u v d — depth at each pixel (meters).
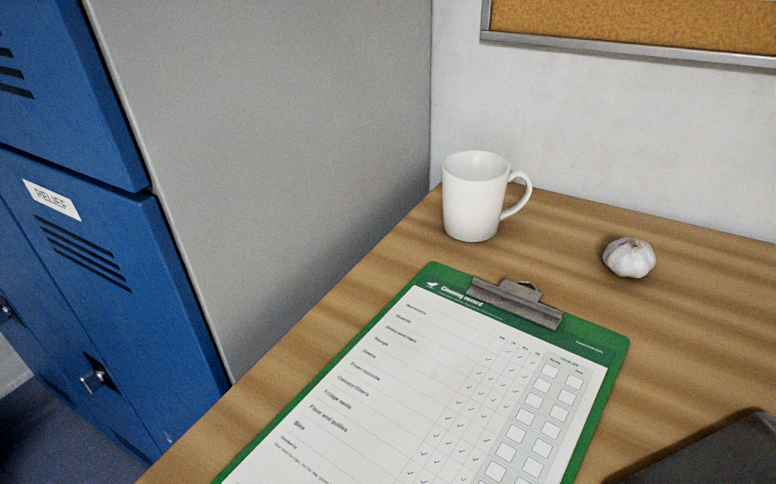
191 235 0.403
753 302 0.498
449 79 0.706
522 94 0.660
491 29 0.619
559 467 0.364
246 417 0.416
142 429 0.839
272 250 0.500
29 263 0.628
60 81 0.318
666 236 0.594
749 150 0.555
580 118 0.636
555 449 0.376
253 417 0.416
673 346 0.457
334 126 0.529
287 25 0.426
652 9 0.518
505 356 0.451
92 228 0.435
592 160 0.658
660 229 0.606
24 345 1.042
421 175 0.762
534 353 0.453
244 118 0.415
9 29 0.317
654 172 0.624
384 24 0.553
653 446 0.379
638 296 0.513
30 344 0.990
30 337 0.942
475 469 0.366
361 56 0.533
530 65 0.633
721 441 0.371
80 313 0.627
